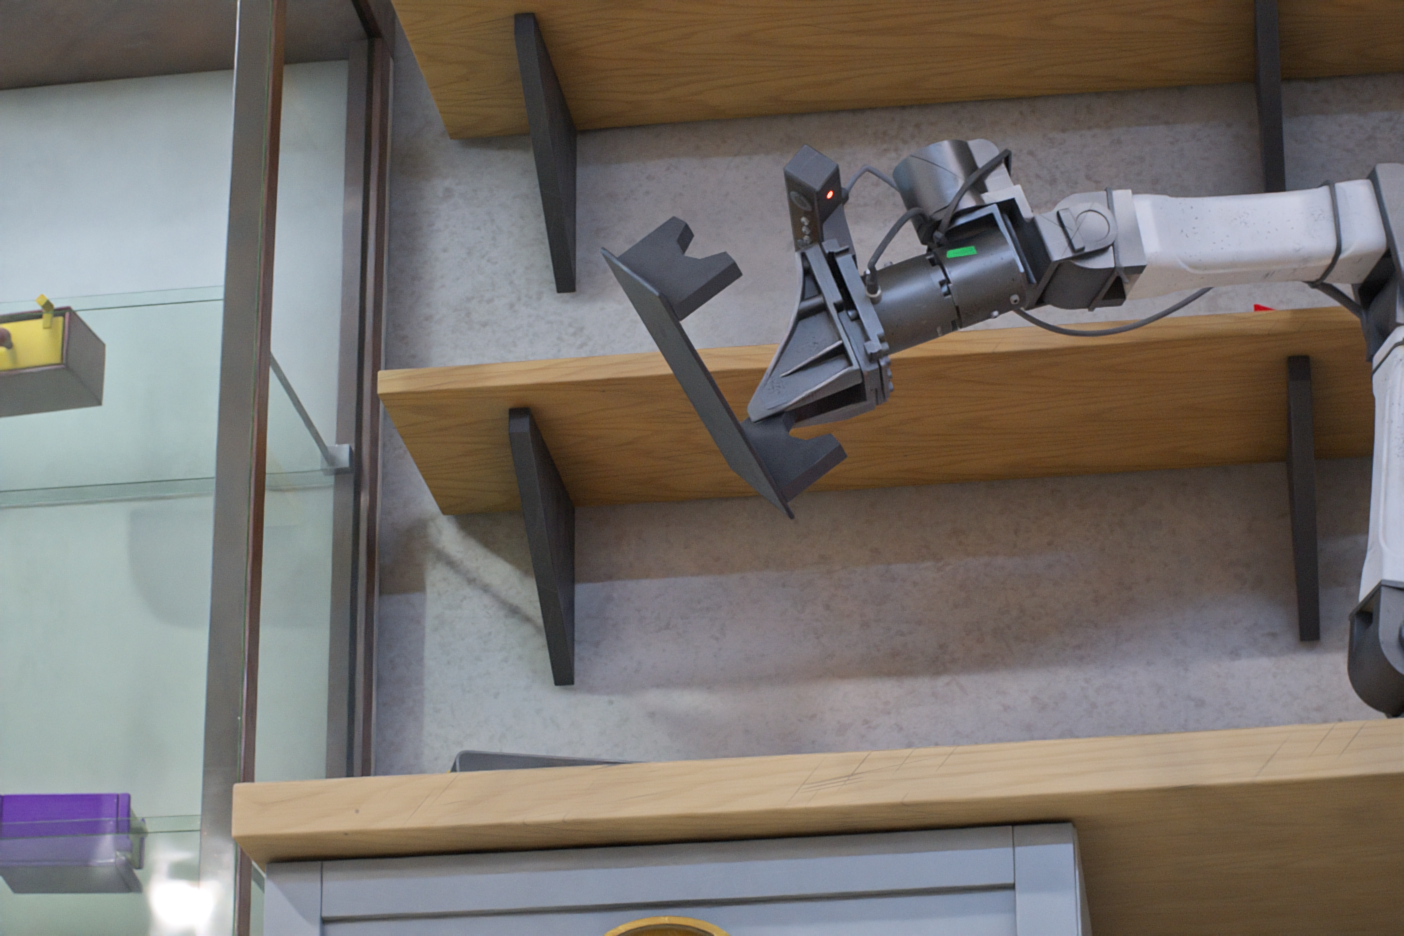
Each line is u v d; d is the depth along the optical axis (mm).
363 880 2257
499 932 2241
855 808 2193
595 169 3080
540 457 2802
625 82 3010
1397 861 2314
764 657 2890
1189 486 2897
